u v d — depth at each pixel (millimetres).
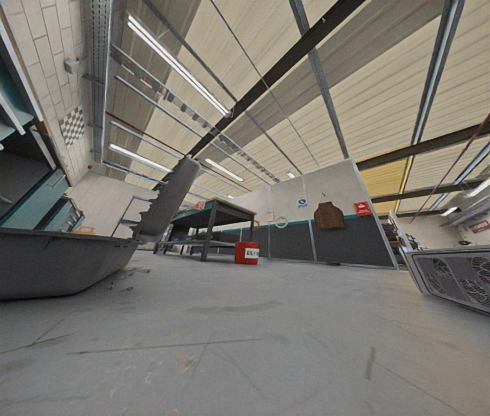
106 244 263
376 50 2078
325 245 2296
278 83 2577
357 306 267
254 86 2503
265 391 90
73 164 2906
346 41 2028
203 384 92
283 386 94
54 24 1193
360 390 94
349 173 2504
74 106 1976
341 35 1959
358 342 150
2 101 453
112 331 143
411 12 1760
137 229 283
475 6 1697
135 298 239
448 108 2785
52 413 71
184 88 2716
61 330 139
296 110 3010
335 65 2272
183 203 5787
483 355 140
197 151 3891
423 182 5339
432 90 2414
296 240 2668
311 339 150
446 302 336
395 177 5133
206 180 6174
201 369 103
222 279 455
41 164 986
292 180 3347
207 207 1492
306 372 106
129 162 5217
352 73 2354
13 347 114
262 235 3286
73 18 1308
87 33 1529
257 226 3514
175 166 5049
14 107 536
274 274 653
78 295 237
